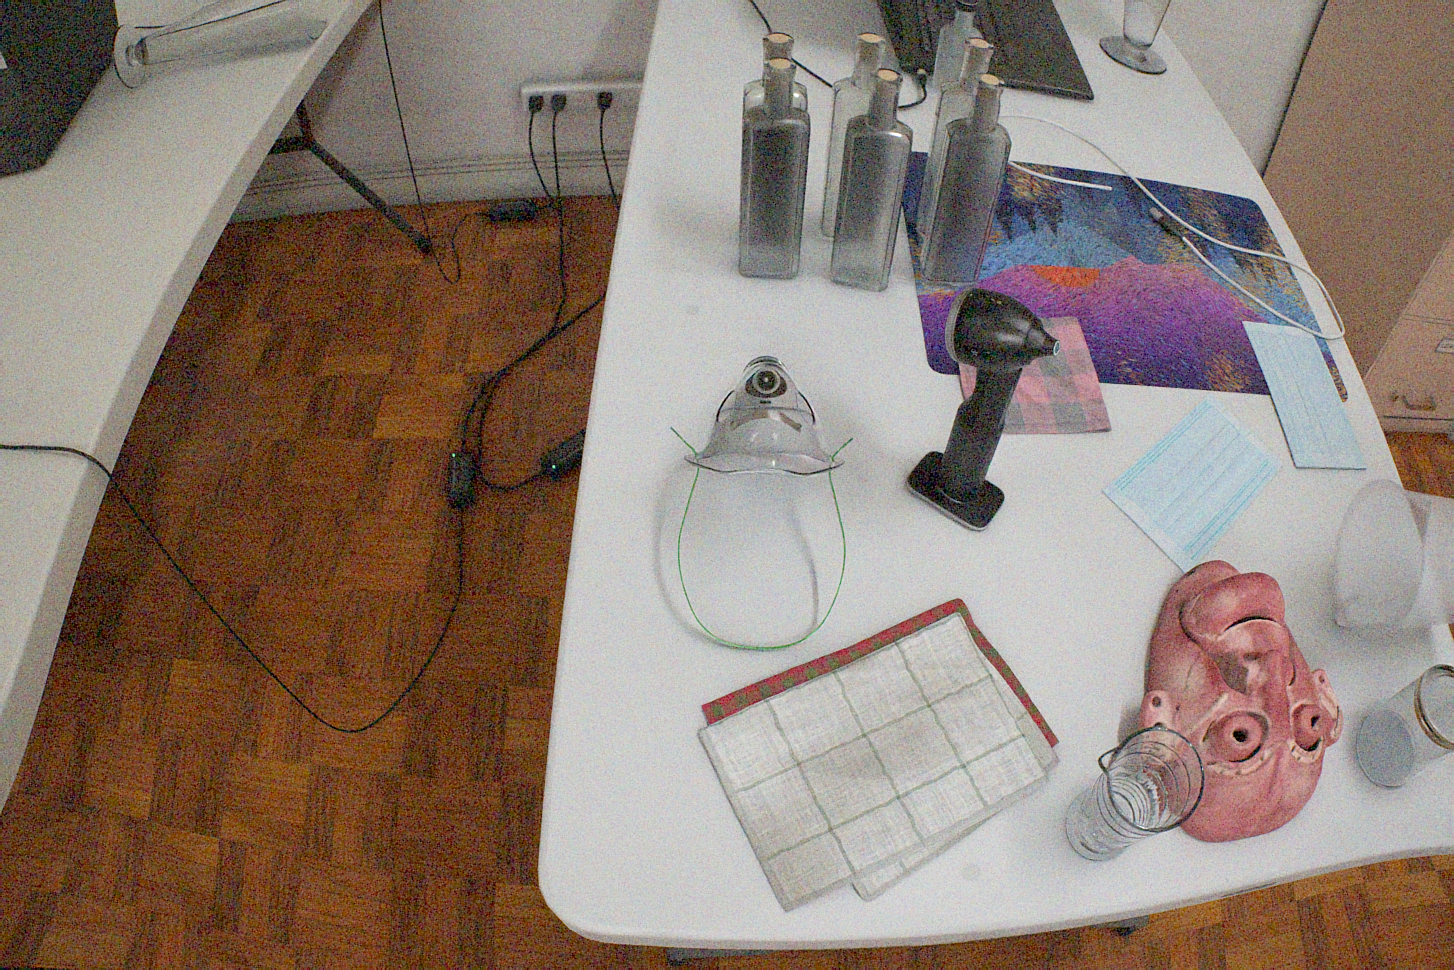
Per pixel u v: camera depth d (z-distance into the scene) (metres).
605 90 1.797
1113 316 0.820
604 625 0.637
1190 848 0.536
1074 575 0.664
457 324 1.807
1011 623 0.642
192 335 1.799
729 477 0.710
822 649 0.630
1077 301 0.829
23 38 0.900
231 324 1.815
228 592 1.446
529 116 1.877
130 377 0.782
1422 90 1.270
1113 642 0.632
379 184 1.985
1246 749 0.515
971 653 0.614
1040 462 0.723
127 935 1.068
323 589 1.460
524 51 1.746
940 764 0.573
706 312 0.809
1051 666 0.622
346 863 1.194
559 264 1.907
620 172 1.999
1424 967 1.060
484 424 1.664
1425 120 1.271
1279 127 1.812
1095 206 0.917
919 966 1.135
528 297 1.851
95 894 1.098
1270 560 0.670
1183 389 0.773
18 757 0.574
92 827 1.162
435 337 1.787
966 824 0.551
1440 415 1.661
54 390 0.756
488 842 1.233
